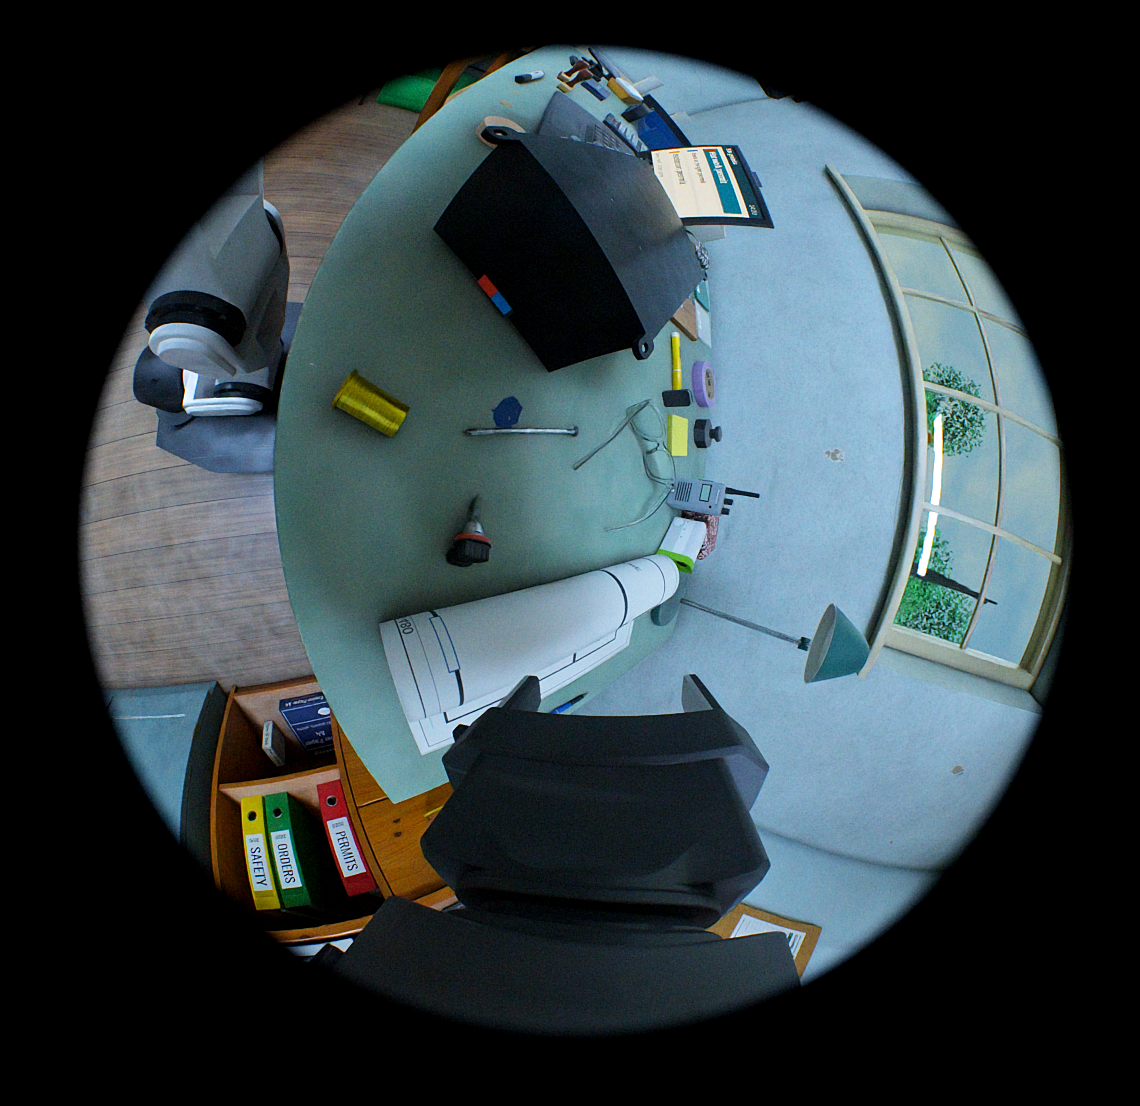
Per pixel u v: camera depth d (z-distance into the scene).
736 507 0.612
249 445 0.304
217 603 0.332
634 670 0.886
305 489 0.121
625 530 0.406
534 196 0.074
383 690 0.185
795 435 0.477
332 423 0.124
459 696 0.167
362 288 0.099
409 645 0.151
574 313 0.158
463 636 0.177
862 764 0.306
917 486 0.257
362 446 0.144
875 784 0.248
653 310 0.152
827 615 0.306
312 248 0.235
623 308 0.139
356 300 0.100
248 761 0.236
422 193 0.077
